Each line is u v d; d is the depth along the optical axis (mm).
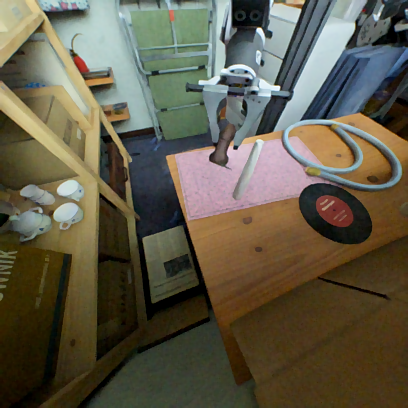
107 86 1193
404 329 129
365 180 391
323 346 141
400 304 154
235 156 425
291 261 282
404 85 1476
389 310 152
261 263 280
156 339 575
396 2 338
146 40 964
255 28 176
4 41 415
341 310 174
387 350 119
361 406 95
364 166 418
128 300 689
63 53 746
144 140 1617
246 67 194
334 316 170
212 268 274
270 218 329
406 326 131
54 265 426
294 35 374
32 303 348
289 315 198
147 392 300
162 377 332
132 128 1543
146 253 895
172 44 1017
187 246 921
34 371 318
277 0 1916
